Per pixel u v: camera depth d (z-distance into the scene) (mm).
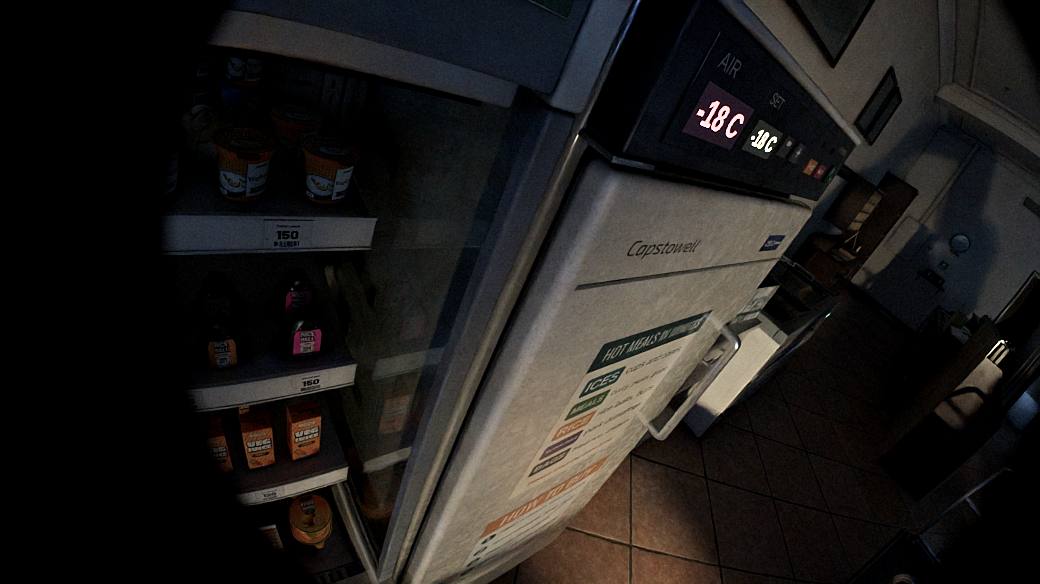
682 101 318
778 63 382
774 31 1548
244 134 391
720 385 2081
